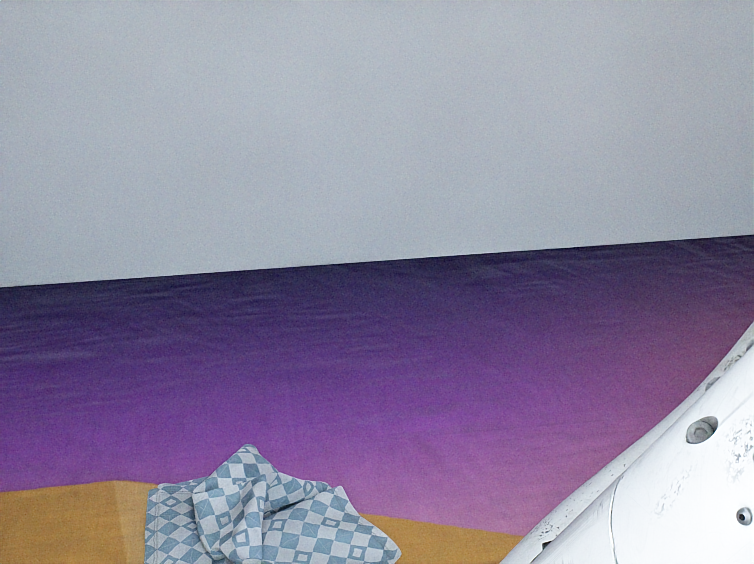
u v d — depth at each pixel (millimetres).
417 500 1063
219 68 1404
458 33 1426
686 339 1336
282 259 1527
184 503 1050
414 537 1014
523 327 1369
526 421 1182
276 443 1152
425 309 1415
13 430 1181
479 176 1514
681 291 1450
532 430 1167
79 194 1450
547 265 1527
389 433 1166
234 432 1172
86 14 1355
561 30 1442
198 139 1440
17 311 1427
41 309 1431
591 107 1493
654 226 1582
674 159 1541
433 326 1375
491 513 1044
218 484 1028
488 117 1479
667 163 1542
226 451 1141
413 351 1320
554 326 1370
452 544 1005
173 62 1394
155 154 1441
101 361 1310
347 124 1458
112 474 1108
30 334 1372
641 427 1169
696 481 281
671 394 1226
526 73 1460
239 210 1489
